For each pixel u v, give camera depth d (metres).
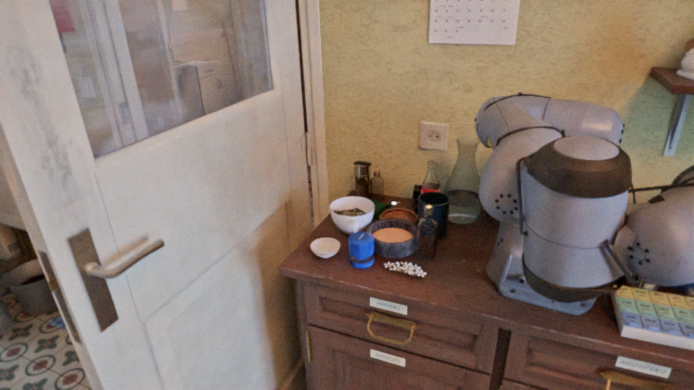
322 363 1.113
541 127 0.668
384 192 1.342
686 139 0.968
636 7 0.907
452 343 0.925
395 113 1.222
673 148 0.983
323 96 1.286
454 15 1.053
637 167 1.033
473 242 1.069
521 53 1.033
